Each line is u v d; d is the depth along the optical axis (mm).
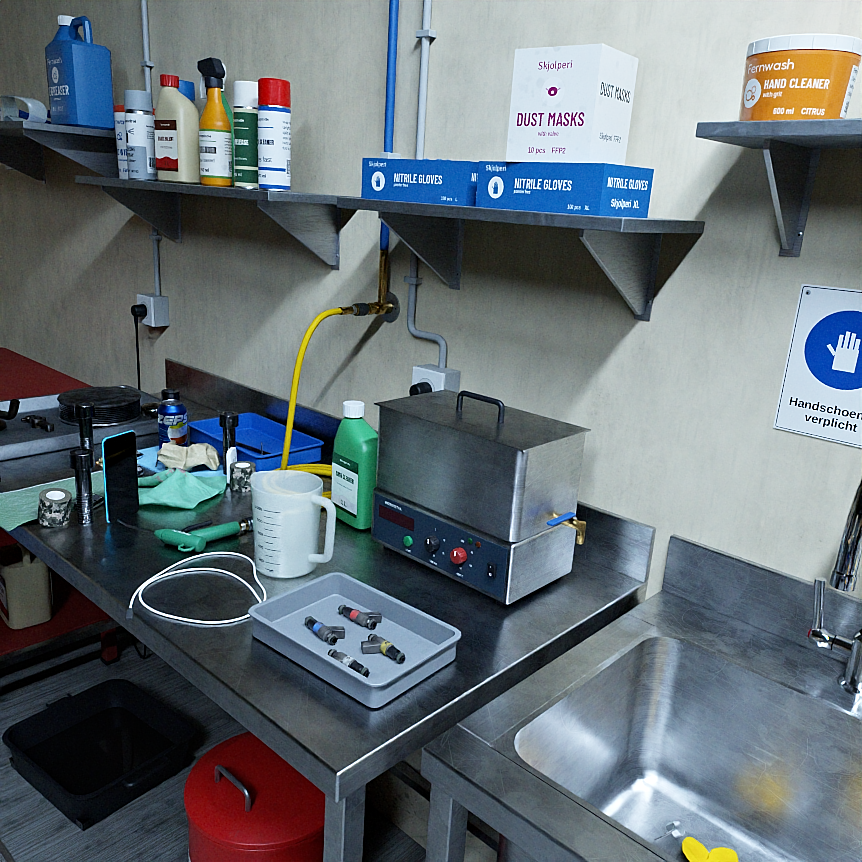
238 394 2118
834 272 1088
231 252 2051
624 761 1234
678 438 1285
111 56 2285
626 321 1312
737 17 1118
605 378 1358
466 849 1819
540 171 1144
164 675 2525
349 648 1101
